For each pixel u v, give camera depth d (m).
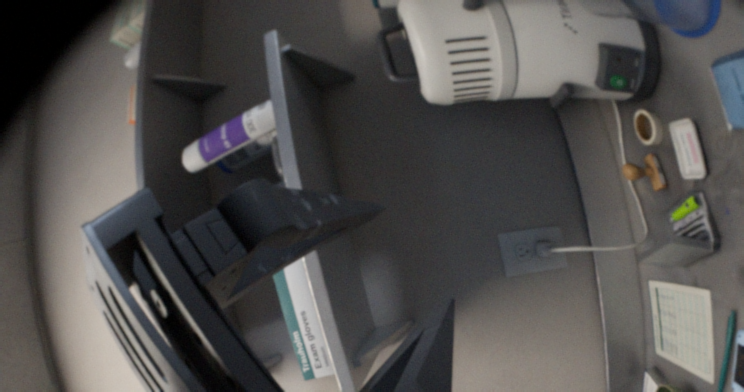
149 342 0.062
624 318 0.695
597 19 0.241
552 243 0.627
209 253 0.081
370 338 0.645
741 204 0.282
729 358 0.412
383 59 0.368
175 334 0.093
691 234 0.410
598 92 0.372
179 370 0.063
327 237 0.135
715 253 0.381
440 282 0.697
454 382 0.772
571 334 0.728
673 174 0.407
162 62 0.326
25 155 0.393
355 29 0.468
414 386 0.121
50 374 0.754
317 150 0.502
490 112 0.560
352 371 0.530
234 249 0.086
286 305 0.523
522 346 0.741
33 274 0.622
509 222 0.649
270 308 0.717
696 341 0.495
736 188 0.278
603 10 0.229
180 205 0.509
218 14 0.387
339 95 0.544
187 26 0.344
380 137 0.586
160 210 0.071
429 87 0.371
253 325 0.730
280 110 0.370
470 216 0.648
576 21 0.249
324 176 0.529
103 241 0.058
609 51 0.268
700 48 0.182
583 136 0.555
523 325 0.725
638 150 0.473
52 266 0.630
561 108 0.533
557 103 0.405
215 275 0.082
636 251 0.636
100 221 0.057
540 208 0.636
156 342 0.061
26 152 0.391
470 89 0.374
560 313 0.713
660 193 0.469
